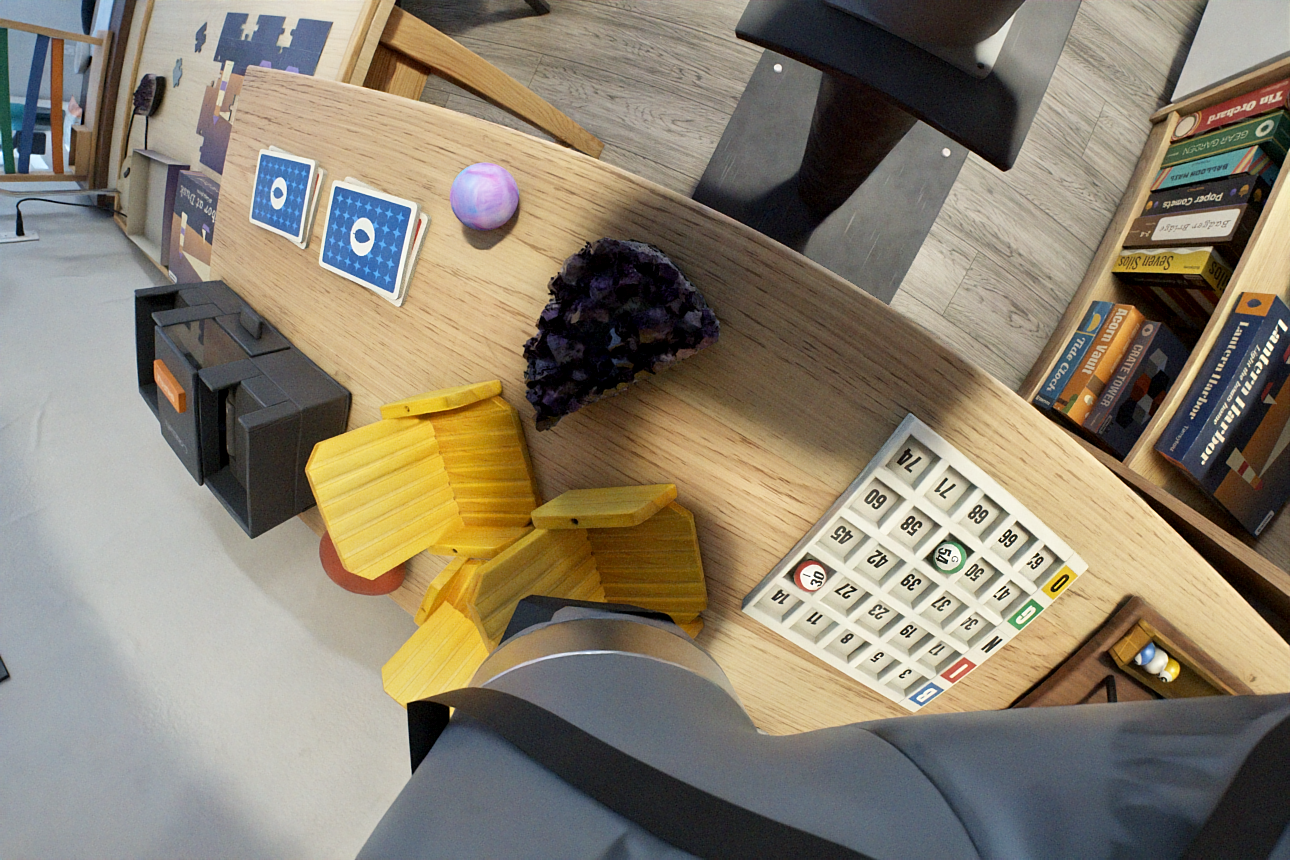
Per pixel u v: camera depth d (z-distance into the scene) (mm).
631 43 927
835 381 205
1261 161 303
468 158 228
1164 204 521
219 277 338
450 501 291
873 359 196
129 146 588
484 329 257
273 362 284
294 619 321
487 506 285
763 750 55
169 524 314
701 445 236
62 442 289
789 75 839
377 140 242
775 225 961
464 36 1035
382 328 282
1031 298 814
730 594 257
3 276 369
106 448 322
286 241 293
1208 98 389
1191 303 493
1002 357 877
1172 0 424
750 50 854
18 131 606
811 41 236
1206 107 408
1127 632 164
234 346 319
